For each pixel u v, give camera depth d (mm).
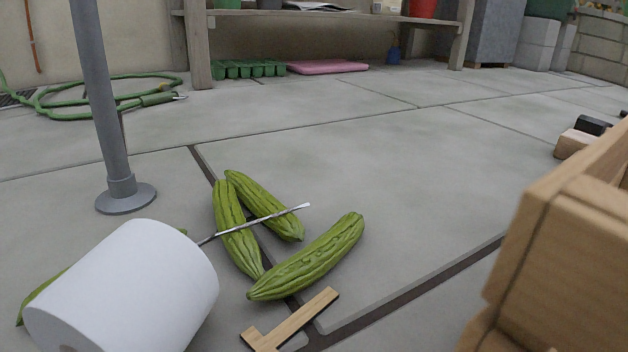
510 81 1587
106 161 421
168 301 209
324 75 1421
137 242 224
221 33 1485
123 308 184
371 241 404
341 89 1176
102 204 437
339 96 1079
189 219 430
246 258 334
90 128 736
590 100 1347
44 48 1133
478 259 387
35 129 727
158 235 235
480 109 1020
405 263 371
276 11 1121
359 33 1884
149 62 1376
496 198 512
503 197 515
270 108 919
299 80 1300
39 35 1103
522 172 605
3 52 1049
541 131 853
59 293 177
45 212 424
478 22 1777
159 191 491
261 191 438
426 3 1623
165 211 444
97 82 371
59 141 661
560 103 1215
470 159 649
